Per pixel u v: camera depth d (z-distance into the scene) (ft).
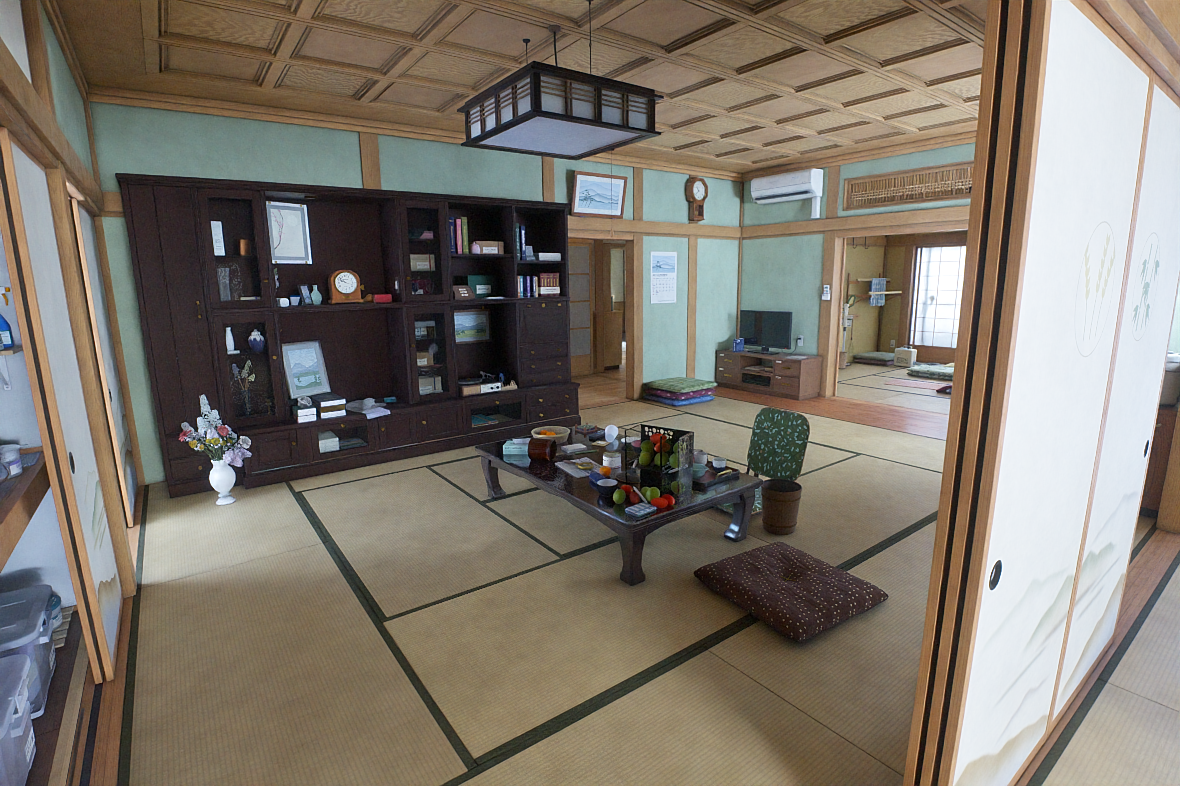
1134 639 7.124
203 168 13.298
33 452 7.634
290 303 14.768
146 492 13.011
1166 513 10.139
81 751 5.626
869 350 32.401
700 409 20.613
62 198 7.463
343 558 9.774
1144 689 6.238
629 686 6.580
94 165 12.052
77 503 6.378
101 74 11.259
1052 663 5.221
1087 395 4.507
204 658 7.124
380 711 6.227
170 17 9.168
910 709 6.105
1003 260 3.337
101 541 7.483
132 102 12.288
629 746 5.715
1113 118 3.922
